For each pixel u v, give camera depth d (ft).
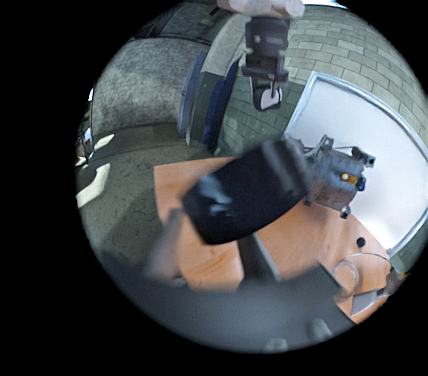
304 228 1.017
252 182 0.173
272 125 3.208
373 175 1.261
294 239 0.872
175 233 0.168
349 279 0.494
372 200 1.281
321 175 1.011
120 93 2.259
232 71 3.550
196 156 5.419
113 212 1.185
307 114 1.967
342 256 0.768
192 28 4.338
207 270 0.455
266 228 0.893
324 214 1.318
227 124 4.718
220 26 4.303
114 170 2.034
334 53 1.355
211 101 4.432
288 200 0.178
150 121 6.208
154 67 3.433
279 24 0.244
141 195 2.371
